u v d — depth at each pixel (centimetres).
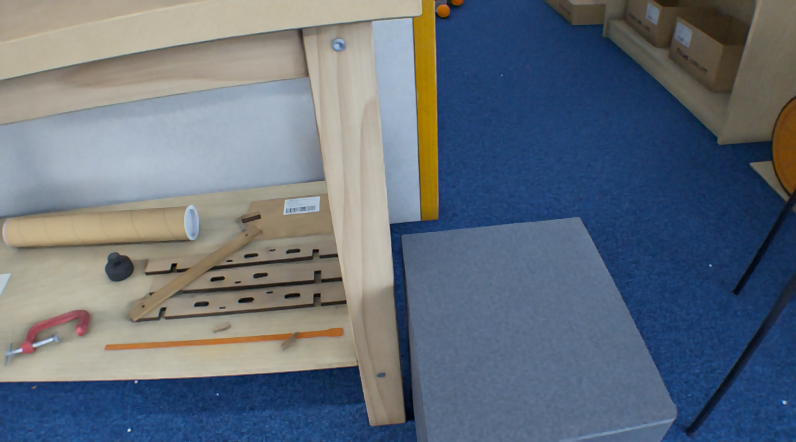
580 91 185.1
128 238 100.2
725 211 128.0
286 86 108.5
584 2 236.8
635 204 133.1
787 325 97.5
